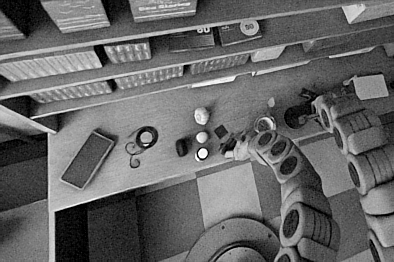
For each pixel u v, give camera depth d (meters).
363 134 0.698
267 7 0.748
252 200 1.893
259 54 1.084
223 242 1.734
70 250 1.383
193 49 0.877
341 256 1.886
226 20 0.708
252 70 1.130
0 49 0.575
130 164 1.140
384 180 0.656
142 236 1.696
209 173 1.897
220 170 1.918
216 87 1.330
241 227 1.783
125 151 1.155
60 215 1.323
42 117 1.005
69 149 1.116
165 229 1.733
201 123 1.227
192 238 1.746
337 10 1.061
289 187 0.750
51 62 0.712
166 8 0.638
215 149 1.231
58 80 0.772
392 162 0.664
